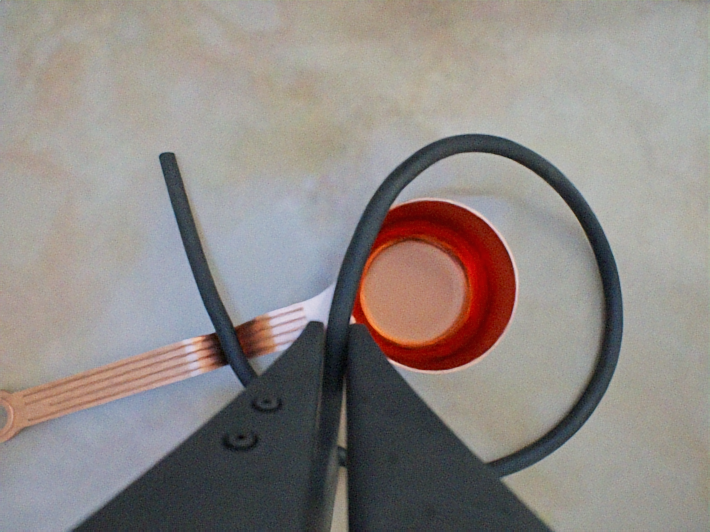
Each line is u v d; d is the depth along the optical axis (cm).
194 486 5.5
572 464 14.8
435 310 15.1
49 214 14.9
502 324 12.9
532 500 14.6
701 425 15.2
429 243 15.3
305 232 15.3
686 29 16.8
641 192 16.0
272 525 5.0
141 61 15.7
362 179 15.6
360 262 10.5
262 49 15.9
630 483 14.8
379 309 15.0
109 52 15.6
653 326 15.5
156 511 5.0
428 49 16.2
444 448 6.6
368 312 14.9
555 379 15.1
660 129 16.3
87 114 15.4
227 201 15.3
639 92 16.4
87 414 14.3
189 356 13.2
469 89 16.1
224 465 5.9
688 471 15.0
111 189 15.1
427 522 5.2
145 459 14.2
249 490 5.5
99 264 14.8
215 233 15.1
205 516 5.0
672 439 15.1
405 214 14.0
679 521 14.8
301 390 7.9
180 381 14.5
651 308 15.5
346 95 15.9
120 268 14.8
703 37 16.8
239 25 16.0
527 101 16.2
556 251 15.6
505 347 15.1
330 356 10.5
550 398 15.0
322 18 16.1
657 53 16.6
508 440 14.8
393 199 11.0
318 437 11.2
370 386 8.2
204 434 6.5
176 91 15.6
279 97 15.7
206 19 15.9
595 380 14.8
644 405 15.1
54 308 14.6
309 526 12.2
